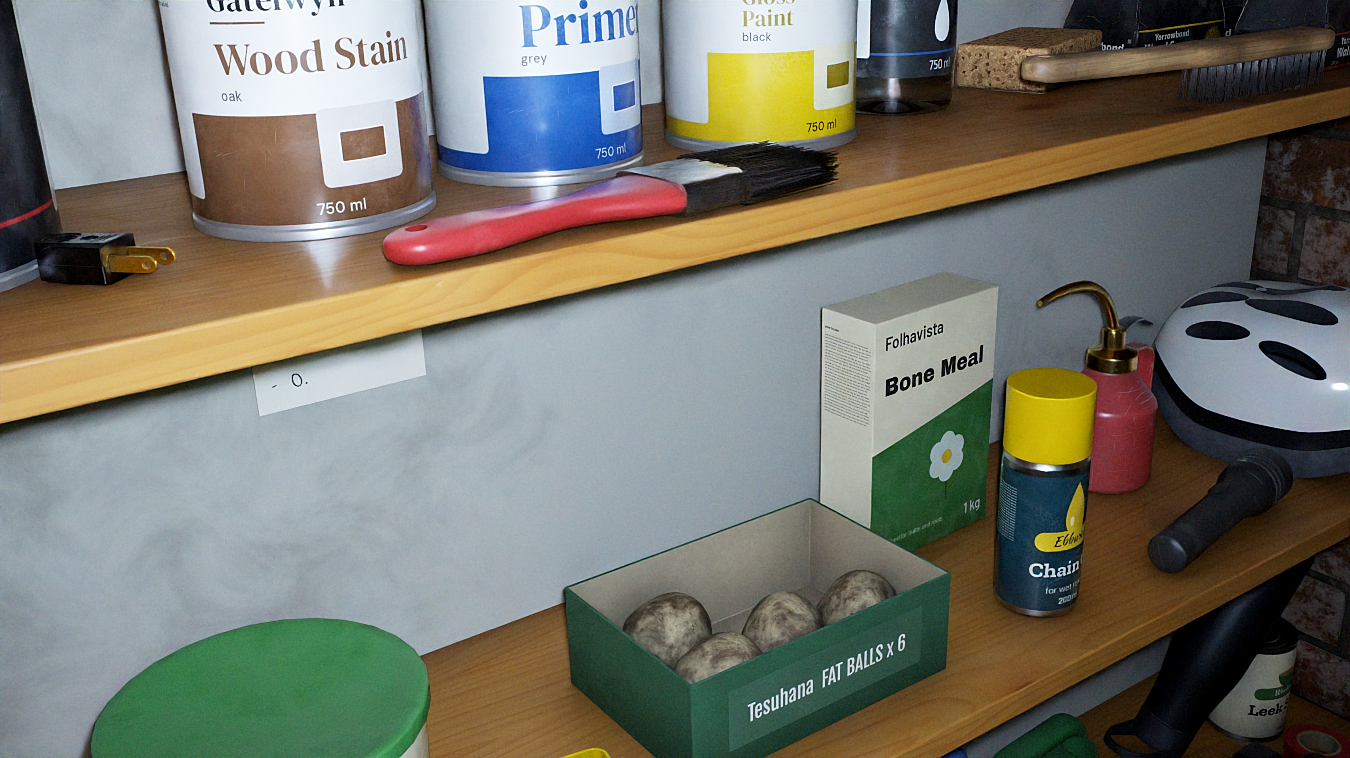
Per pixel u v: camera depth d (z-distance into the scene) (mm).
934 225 1051
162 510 747
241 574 786
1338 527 1017
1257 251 1332
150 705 621
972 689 824
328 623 682
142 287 500
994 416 1165
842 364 932
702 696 721
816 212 610
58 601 727
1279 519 1022
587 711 813
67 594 729
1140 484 1072
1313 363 1076
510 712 814
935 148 701
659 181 576
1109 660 875
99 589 739
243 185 551
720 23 677
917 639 819
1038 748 1211
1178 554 936
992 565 967
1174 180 1222
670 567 862
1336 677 1372
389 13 553
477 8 616
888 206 636
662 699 744
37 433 696
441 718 810
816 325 1006
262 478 777
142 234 576
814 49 684
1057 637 876
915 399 943
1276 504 1045
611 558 952
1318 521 1017
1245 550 978
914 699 816
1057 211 1136
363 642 667
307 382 775
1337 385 1058
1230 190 1280
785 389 1006
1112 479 1063
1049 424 844
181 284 503
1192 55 779
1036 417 846
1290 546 982
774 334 983
